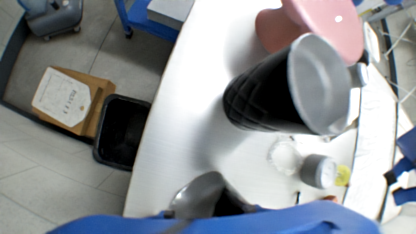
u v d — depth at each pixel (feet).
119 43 3.243
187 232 0.279
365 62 1.068
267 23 0.808
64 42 2.868
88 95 2.354
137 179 0.647
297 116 0.352
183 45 0.743
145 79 3.364
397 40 6.330
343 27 0.538
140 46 3.371
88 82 2.376
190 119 0.728
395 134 1.474
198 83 0.749
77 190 1.081
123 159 2.199
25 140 1.369
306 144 0.907
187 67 0.741
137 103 2.103
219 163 0.750
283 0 0.480
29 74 2.574
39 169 1.038
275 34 0.795
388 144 1.334
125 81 3.244
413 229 1.089
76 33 2.959
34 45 2.616
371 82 1.240
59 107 2.190
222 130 0.765
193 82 0.743
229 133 0.773
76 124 2.277
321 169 0.757
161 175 0.676
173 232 0.227
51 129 2.323
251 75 0.524
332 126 0.430
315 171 0.773
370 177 1.154
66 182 1.105
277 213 0.326
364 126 1.129
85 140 2.668
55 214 0.688
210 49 0.778
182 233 0.275
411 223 1.335
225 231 0.276
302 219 0.269
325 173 0.776
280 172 0.841
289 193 0.853
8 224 0.377
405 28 6.125
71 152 1.813
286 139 0.864
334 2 0.545
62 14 2.193
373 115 1.207
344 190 1.021
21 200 0.592
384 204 1.283
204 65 0.763
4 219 0.380
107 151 2.225
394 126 1.367
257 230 0.264
